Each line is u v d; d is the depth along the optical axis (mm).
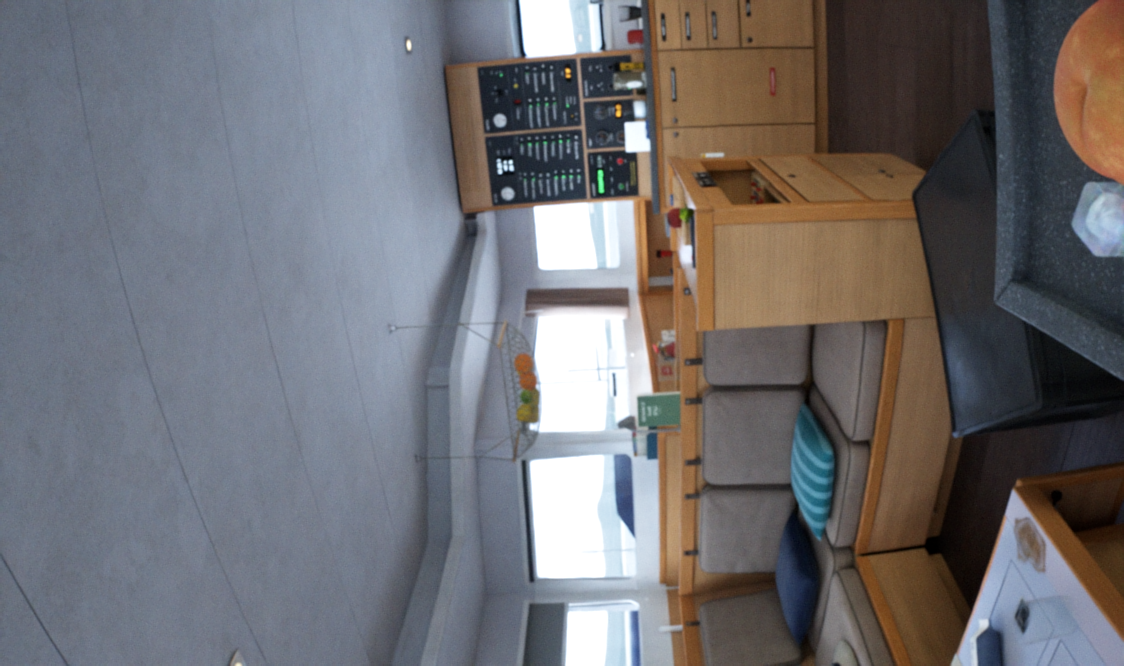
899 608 2089
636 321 4222
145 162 1226
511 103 3762
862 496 2271
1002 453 1904
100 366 1076
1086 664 927
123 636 1032
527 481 3421
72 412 989
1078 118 225
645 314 4134
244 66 1632
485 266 4064
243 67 1627
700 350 2667
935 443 2153
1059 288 348
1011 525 1226
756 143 3492
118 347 1133
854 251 1911
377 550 2459
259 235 1729
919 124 2359
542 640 3136
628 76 3447
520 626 3254
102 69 1068
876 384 2096
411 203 3137
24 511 847
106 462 1068
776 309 1994
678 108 3445
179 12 1313
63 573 911
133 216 1190
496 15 3801
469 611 3047
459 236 4013
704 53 3326
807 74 3331
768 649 2664
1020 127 362
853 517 2305
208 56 1452
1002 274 393
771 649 2660
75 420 995
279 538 1720
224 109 1541
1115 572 1093
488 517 3466
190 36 1367
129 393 1157
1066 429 1551
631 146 3720
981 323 1305
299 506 1863
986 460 2010
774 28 3250
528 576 3425
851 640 2094
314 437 2009
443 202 3692
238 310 1606
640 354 3949
